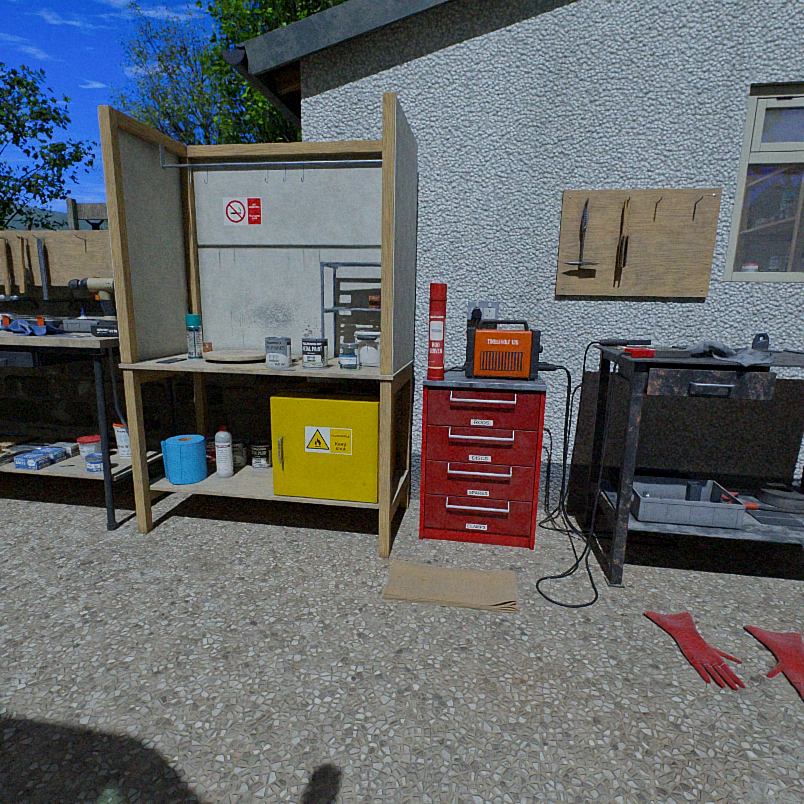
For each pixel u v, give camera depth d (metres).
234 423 2.750
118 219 1.959
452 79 2.243
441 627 1.625
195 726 1.232
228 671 1.416
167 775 1.105
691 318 2.280
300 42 2.220
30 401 2.943
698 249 2.203
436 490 2.165
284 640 1.549
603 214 2.236
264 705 1.300
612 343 2.190
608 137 2.191
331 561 2.022
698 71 2.091
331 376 1.934
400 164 1.853
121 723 1.237
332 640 1.553
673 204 2.184
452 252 2.389
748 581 1.934
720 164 2.143
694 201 2.169
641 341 2.185
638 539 2.264
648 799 1.072
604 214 2.235
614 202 2.219
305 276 2.442
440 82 2.253
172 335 2.404
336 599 1.766
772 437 2.323
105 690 1.339
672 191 2.175
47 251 2.602
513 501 2.120
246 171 2.388
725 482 2.396
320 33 2.200
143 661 1.448
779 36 2.024
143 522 2.215
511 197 2.301
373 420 2.009
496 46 2.191
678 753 1.184
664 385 1.705
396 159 1.772
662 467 2.431
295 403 2.048
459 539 2.207
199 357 2.272
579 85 2.170
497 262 2.365
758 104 2.106
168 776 1.102
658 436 2.405
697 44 2.073
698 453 2.390
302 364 2.169
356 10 2.159
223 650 1.500
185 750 1.166
